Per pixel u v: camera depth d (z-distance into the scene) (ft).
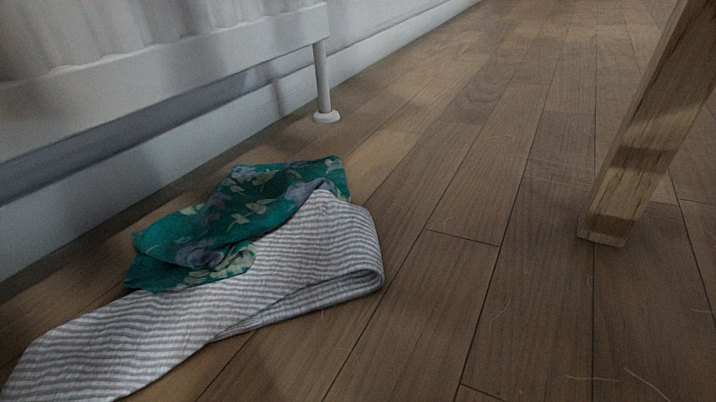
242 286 0.985
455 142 1.684
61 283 1.079
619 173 0.963
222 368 0.822
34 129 0.758
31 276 1.112
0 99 0.704
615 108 1.890
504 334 0.849
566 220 1.175
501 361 0.796
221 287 0.986
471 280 0.991
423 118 1.941
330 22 2.351
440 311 0.913
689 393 0.720
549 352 0.806
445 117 1.934
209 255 1.025
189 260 1.018
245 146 1.788
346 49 2.512
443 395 0.743
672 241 1.068
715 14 0.741
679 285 0.936
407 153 1.623
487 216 1.216
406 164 1.542
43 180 1.168
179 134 1.512
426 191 1.363
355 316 0.916
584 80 2.279
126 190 1.366
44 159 1.159
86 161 1.265
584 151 1.539
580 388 0.739
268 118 1.963
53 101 0.777
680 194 1.252
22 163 1.113
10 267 1.107
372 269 0.955
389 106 2.120
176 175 1.539
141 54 0.915
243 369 0.817
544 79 2.344
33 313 0.991
